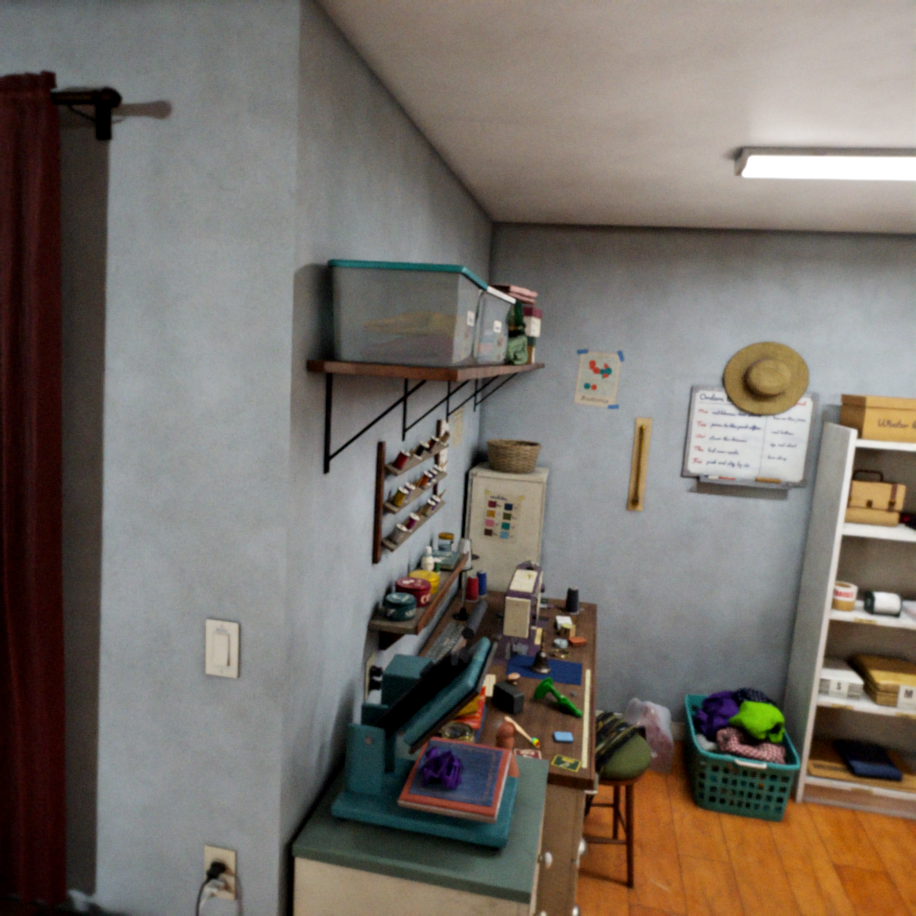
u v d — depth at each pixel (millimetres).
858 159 1950
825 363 3195
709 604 3445
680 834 2849
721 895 2535
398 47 1475
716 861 2707
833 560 2927
